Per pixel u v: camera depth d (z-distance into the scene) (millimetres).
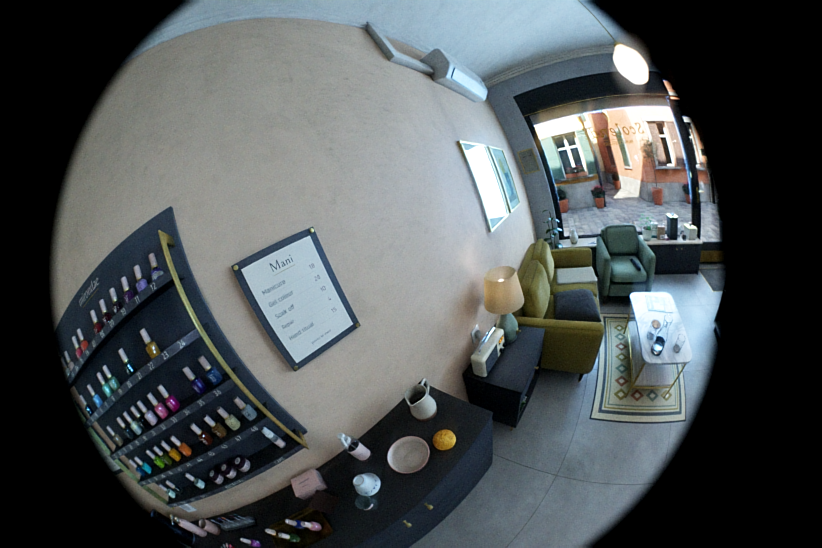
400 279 695
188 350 279
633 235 886
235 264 371
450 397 614
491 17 410
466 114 1163
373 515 255
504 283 837
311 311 486
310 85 458
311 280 489
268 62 336
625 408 371
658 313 391
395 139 694
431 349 798
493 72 1317
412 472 351
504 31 547
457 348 924
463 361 968
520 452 694
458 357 934
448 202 888
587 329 723
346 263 571
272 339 420
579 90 769
